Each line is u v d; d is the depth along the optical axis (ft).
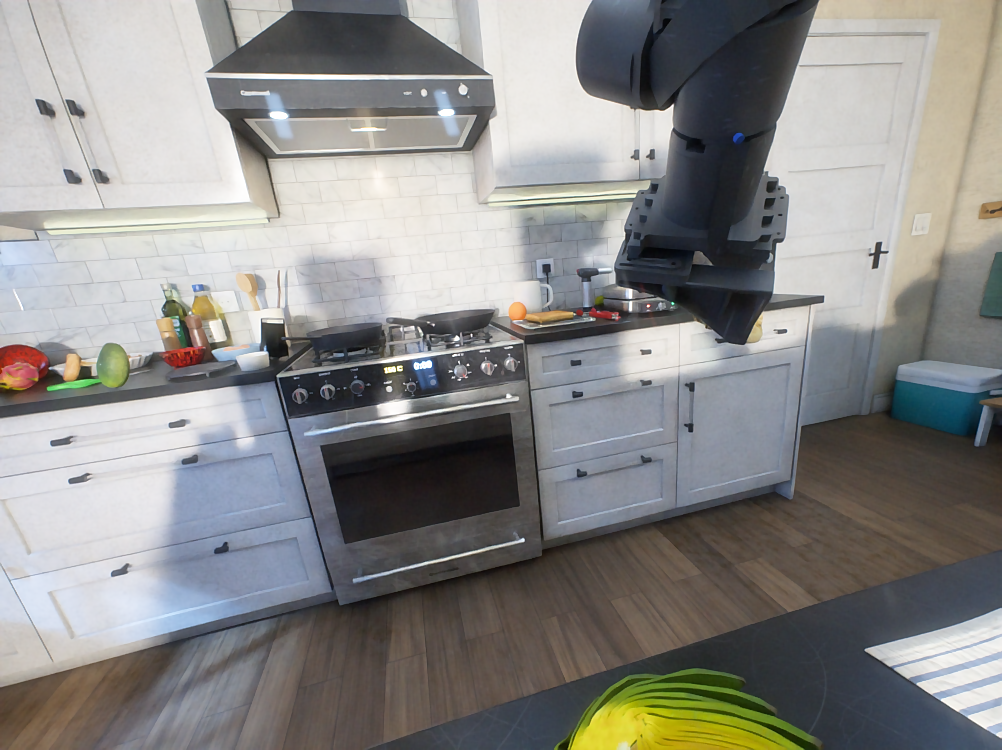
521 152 4.911
